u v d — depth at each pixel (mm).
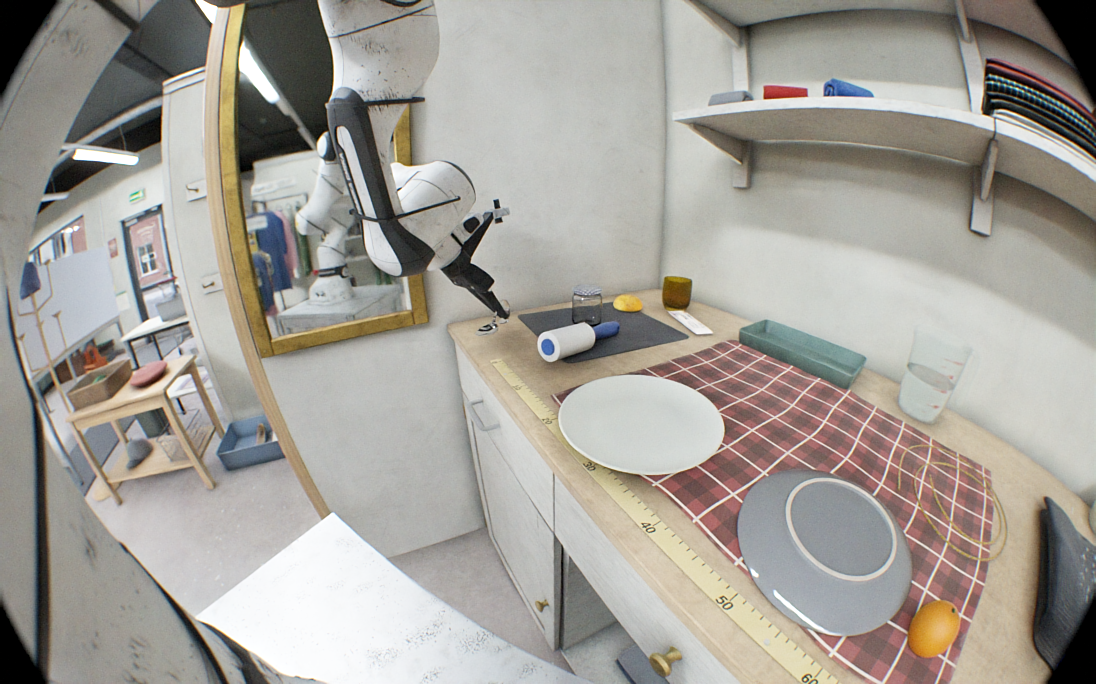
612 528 291
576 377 558
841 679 115
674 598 220
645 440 391
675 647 241
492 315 857
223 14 271
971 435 294
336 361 705
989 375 291
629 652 672
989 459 234
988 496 183
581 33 660
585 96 741
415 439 877
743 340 644
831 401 449
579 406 457
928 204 355
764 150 649
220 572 823
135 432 1450
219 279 1316
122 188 2205
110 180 1990
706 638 186
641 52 750
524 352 651
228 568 854
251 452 1401
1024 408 209
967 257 307
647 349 654
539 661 206
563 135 760
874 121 300
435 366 832
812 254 624
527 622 881
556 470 375
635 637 309
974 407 324
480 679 189
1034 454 172
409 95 266
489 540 1182
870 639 133
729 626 188
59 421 1176
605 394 486
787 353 559
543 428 436
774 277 729
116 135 1723
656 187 951
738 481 328
